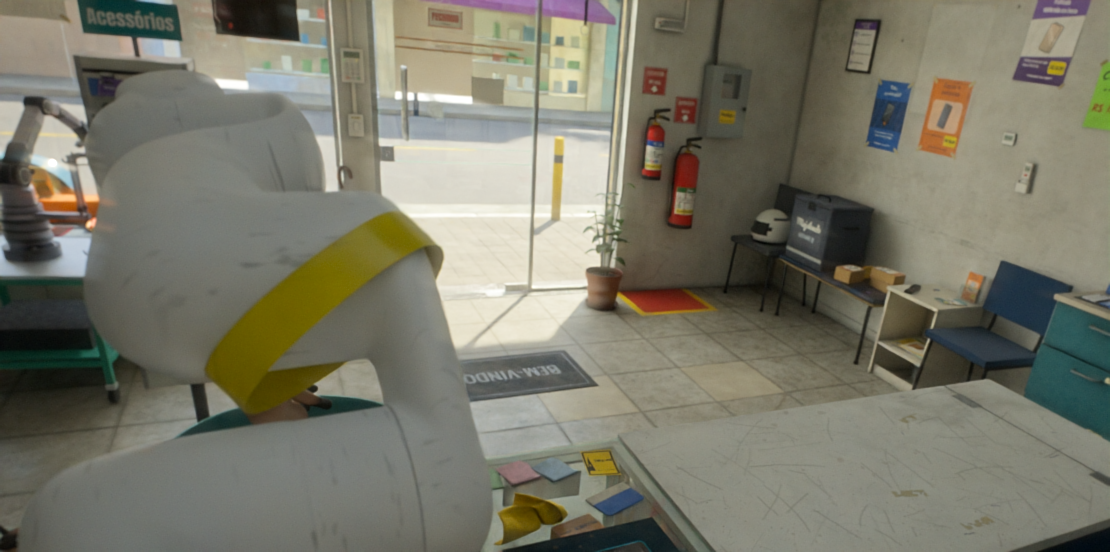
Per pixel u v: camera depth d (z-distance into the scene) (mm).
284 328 304
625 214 5095
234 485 273
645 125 4876
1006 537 1273
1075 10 3464
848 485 1379
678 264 5473
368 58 3977
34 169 3498
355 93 4011
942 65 4196
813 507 1297
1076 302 3184
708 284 5677
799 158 5449
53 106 3087
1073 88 3518
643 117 4845
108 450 2817
